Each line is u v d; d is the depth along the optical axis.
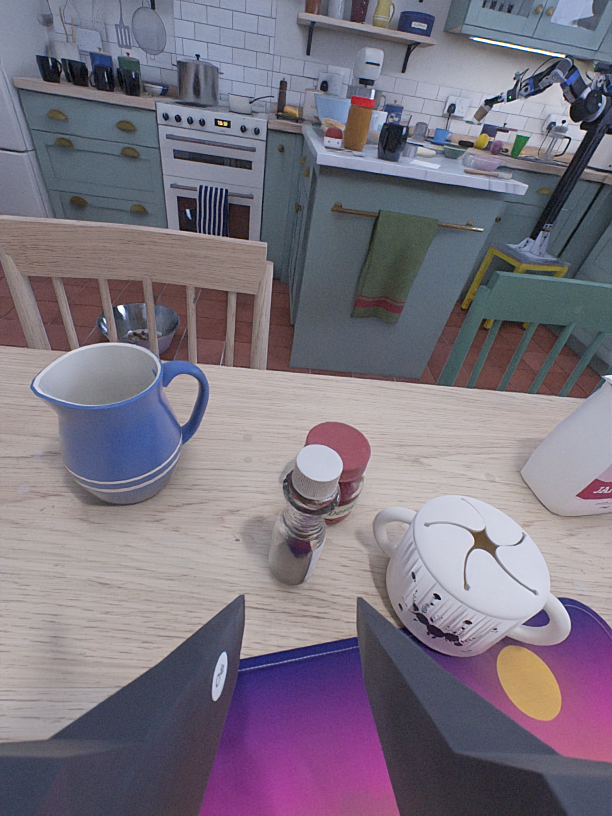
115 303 2.071
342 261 1.469
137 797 0.053
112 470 0.265
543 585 0.218
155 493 0.315
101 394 0.311
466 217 1.366
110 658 0.231
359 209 1.339
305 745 0.210
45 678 0.219
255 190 2.174
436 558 0.224
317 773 0.202
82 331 1.823
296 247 1.968
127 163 2.083
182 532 0.300
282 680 0.232
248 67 2.235
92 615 0.247
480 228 1.342
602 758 0.224
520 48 2.213
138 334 1.852
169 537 0.295
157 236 0.519
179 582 0.270
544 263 2.159
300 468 0.191
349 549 0.308
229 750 0.205
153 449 0.275
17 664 0.223
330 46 2.188
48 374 0.251
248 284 0.566
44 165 2.074
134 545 0.286
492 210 1.352
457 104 2.361
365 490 0.356
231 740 0.208
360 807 0.195
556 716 0.237
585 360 0.679
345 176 1.266
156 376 0.262
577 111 1.771
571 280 0.599
